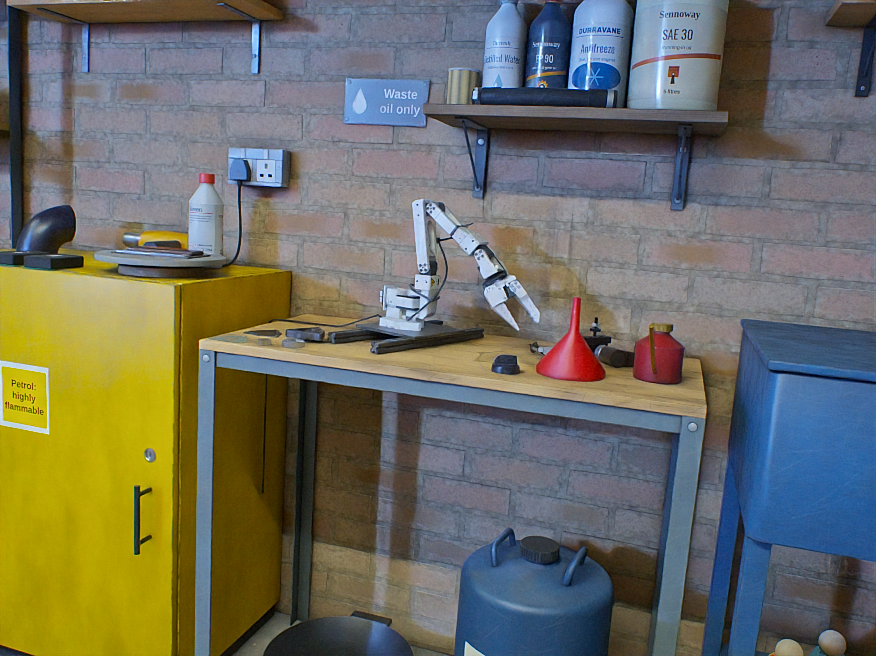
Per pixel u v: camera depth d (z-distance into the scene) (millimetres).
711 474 1580
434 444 1768
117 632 1553
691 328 1555
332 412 1839
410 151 1693
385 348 1385
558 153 1595
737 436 1343
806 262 1472
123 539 1515
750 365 1270
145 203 1930
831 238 1454
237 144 1826
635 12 1510
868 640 1525
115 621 1550
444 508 1782
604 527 1666
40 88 1986
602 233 1587
